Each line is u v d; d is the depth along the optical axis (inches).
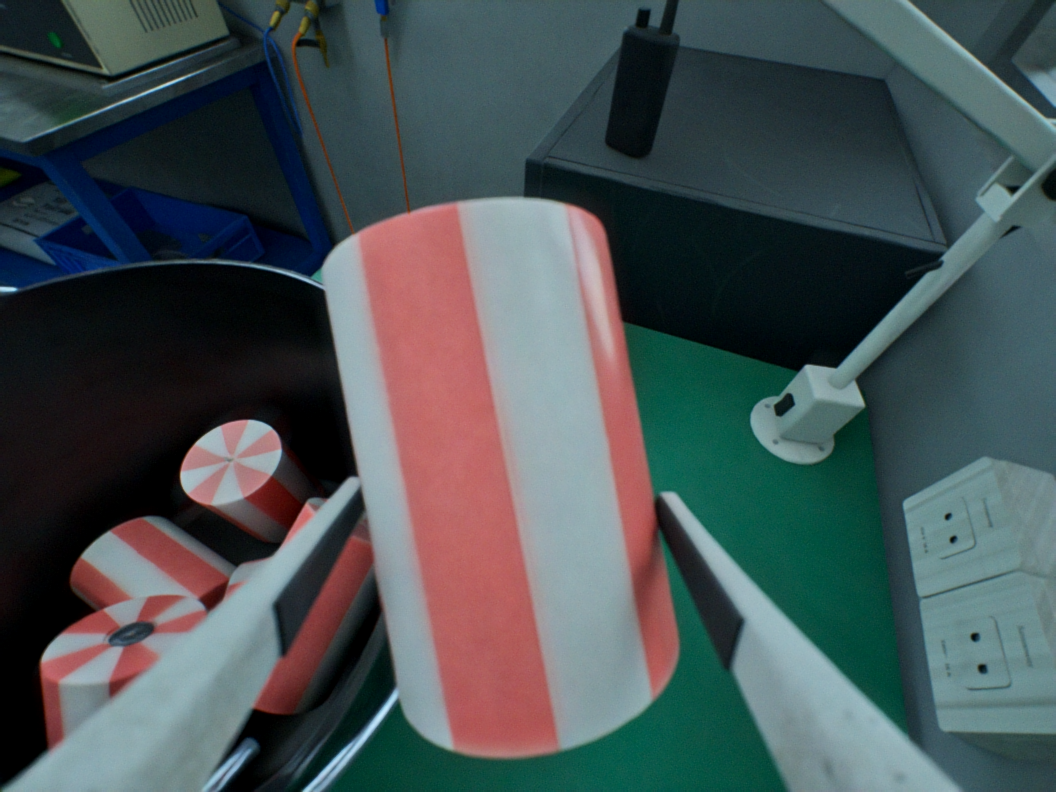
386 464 3.30
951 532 12.92
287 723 12.51
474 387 3.04
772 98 25.90
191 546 13.27
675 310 23.21
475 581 3.06
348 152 56.37
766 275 20.03
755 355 23.53
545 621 3.05
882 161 21.44
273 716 12.59
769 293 20.62
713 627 2.89
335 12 44.39
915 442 18.03
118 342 12.05
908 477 17.78
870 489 18.05
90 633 9.64
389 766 12.18
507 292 3.08
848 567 16.08
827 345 21.56
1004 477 12.16
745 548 16.33
